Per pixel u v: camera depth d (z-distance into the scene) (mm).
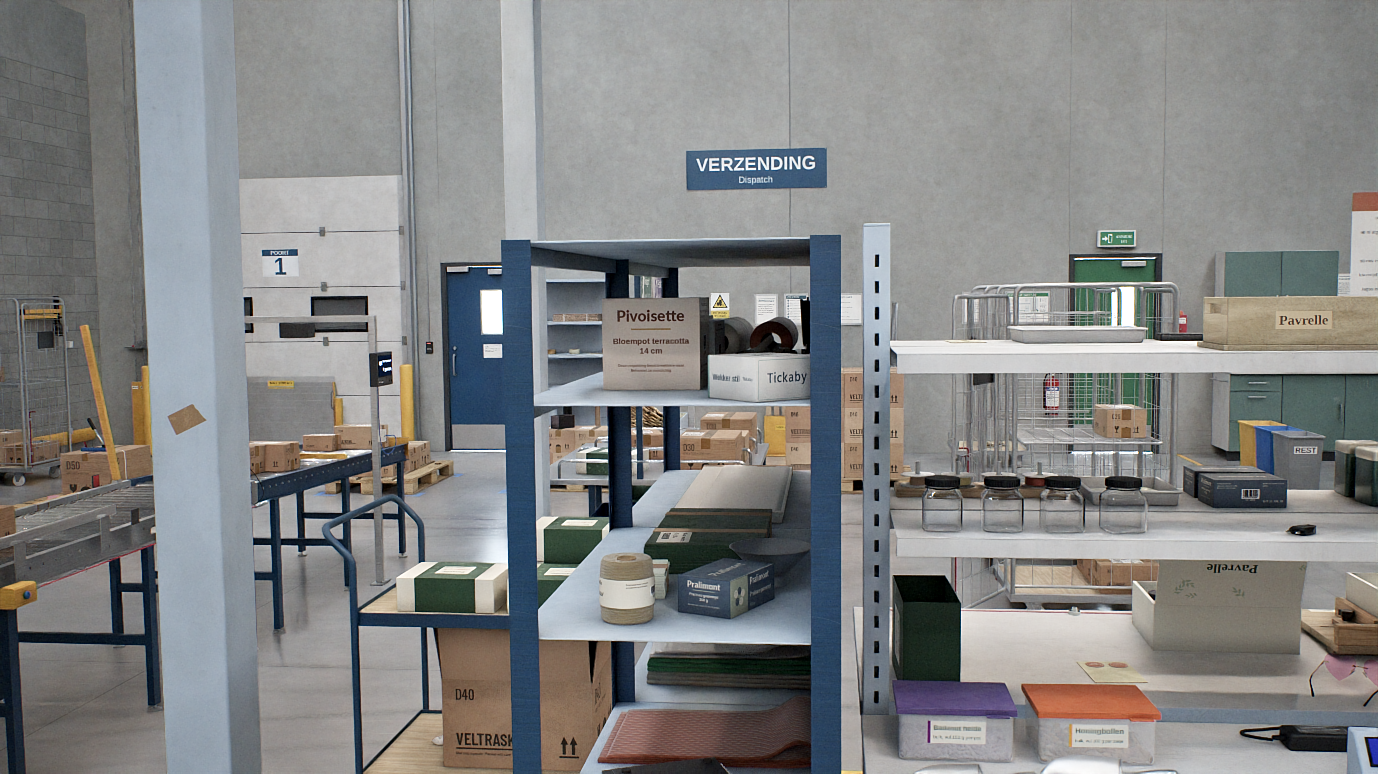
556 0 13459
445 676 4064
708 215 13462
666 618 1802
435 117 13704
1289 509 2404
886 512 2418
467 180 13721
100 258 14258
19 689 4353
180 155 2788
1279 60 12703
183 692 2889
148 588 5193
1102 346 2334
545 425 6104
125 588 6184
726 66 13317
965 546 2168
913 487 2608
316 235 13841
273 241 13901
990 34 12994
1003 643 2935
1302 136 12736
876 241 2379
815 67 13216
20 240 12915
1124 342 2474
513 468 1690
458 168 13721
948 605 2522
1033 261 13128
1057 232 13078
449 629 4013
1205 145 12847
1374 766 1967
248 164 13979
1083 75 12925
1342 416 12355
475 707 4063
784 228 13384
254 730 3010
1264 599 2811
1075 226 13053
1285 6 12656
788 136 13303
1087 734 2164
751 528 2220
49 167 13399
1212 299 2224
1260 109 12761
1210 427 13063
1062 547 2150
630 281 13611
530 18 5877
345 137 13833
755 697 2562
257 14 13832
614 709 2497
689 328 1894
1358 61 12621
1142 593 2975
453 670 4055
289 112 13880
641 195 13524
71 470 9671
